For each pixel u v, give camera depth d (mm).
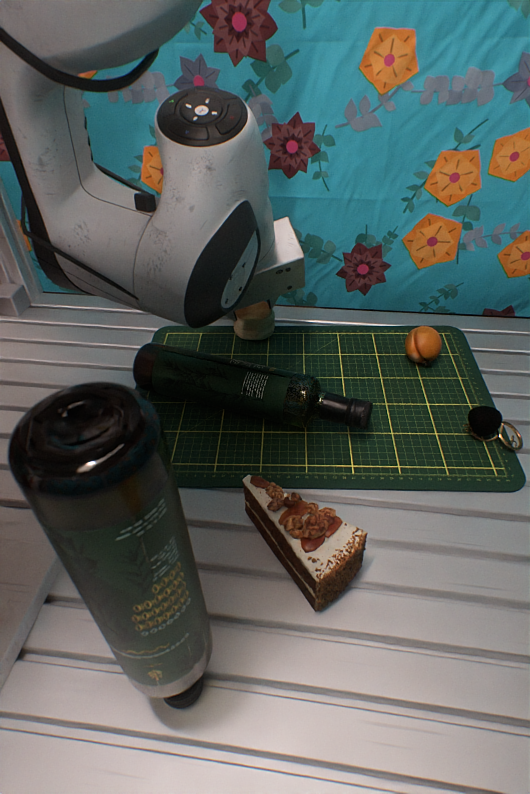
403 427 597
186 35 590
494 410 555
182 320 420
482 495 527
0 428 617
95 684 403
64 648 424
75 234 404
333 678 402
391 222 698
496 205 665
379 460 561
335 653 415
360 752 366
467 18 546
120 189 420
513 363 684
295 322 778
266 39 581
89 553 214
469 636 423
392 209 686
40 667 414
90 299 835
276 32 576
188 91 393
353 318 775
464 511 518
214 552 485
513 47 557
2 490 548
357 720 380
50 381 681
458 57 568
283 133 643
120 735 388
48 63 269
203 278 392
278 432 596
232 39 586
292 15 564
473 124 608
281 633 440
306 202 696
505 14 540
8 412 638
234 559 479
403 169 651
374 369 678
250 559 479
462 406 621
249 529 512
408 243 714
